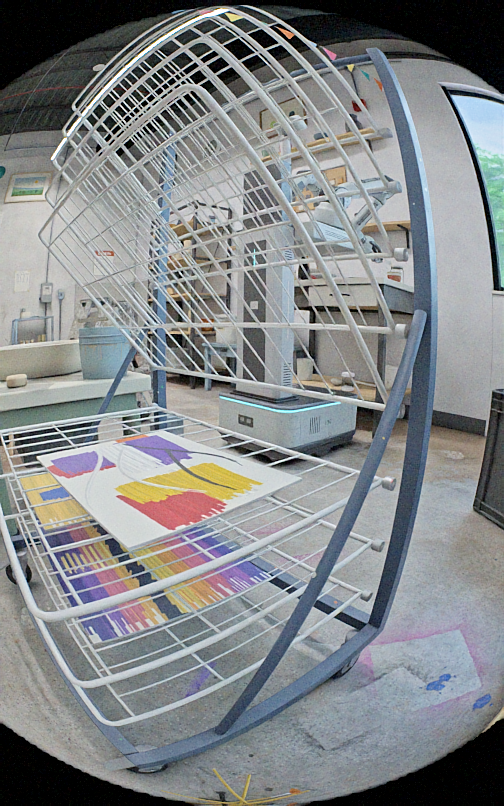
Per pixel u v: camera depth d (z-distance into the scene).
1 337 3.986
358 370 2.704
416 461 0.447
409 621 0.647
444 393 2.215
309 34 1.314
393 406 0.381
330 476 1.506
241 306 1.694
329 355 2.881
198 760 0.310
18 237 3.814
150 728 0.376
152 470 0.484
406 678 0.477
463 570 0.793
